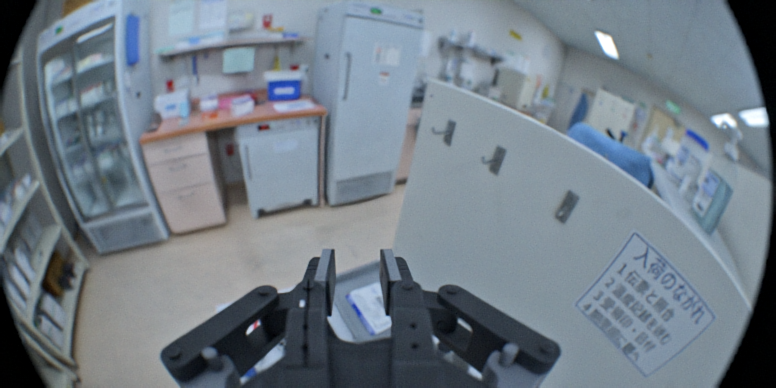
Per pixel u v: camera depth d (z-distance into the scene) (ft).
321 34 5.371
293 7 5.144
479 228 1.333
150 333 2.616
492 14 8.392
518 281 1.128
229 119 4.263
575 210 0.827
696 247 0.313
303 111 5.023
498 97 9.936
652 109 8.465
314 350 0.187
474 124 1.235
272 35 4.880
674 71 4.309
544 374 0.170
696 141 0.780
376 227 6.468
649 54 5.039
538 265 1.015
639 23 3.564
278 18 5.127
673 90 6.201
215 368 0.164
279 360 0.188
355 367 0.190
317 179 6.614
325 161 6.470
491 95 9.609
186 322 3.172
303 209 6.650
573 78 13.390
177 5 3.382
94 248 3.334
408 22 4.852
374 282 1.975
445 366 0.190
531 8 8.547
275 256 5.113
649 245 0.519
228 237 5.261
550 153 0.897
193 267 4.259
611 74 10.604
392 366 0.193
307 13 5.436
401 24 4.949
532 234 1.035
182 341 0.166
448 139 1.414
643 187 0.549
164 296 3.406
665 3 1.605
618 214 0.649
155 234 4.185
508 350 0.195
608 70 10.710
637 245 0.570
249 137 4.705
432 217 1.681
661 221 0.474
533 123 0.940
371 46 4.802
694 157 0.818
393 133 6.435
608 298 0.674
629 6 3.140
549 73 13.220
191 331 0.185
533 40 10.642
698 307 0.242
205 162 4.361
